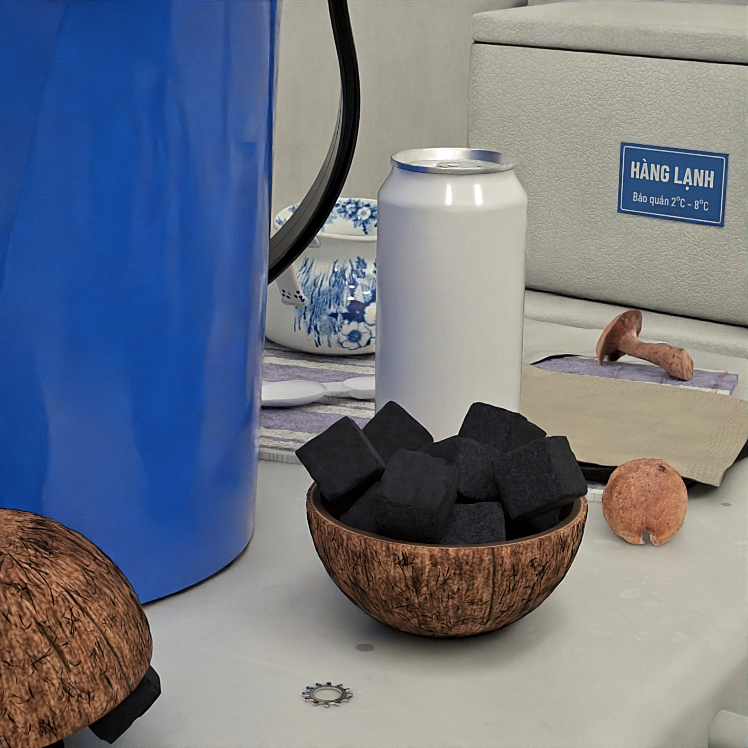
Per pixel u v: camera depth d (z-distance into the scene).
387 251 0.754
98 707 0.535
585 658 0.663
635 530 0.768
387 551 0.634
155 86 0.635
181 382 0.682
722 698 0.676
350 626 0.688
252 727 0.608
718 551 0.768
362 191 1.667
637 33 1.313
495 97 1.400
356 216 1.092
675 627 0.691
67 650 0.529
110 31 0.618
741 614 0.708
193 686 0.637
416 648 0.670
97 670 0.535
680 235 1.328
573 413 0.916
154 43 0.630
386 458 0.688
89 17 0.612
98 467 0.669
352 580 0.652
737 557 0.762
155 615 0.696
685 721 0.647
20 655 0.521
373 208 1.092
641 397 0.944
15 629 0.523
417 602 0.642
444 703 0.627
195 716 0.615
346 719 0.614
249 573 0.738
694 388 0.992
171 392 0.680
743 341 1.282
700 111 1.296
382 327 0.767
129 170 0.638
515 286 0.757
